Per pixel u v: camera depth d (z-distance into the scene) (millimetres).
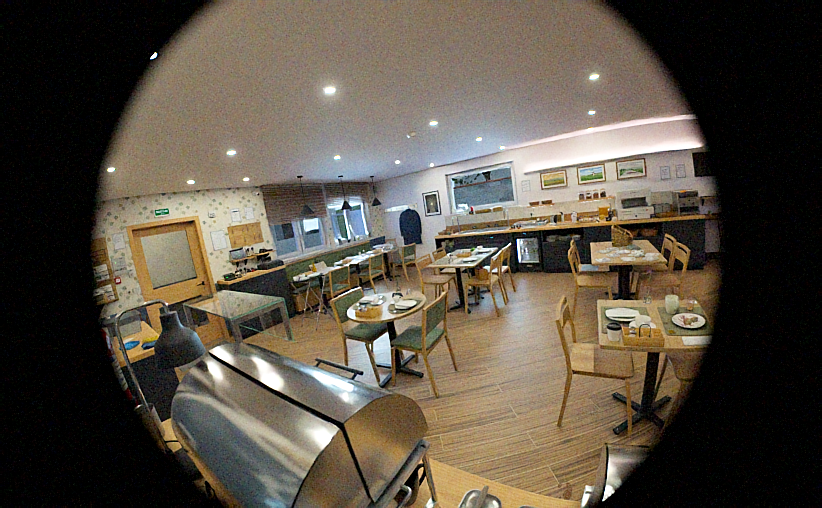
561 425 1788
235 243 4664
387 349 3359
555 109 3058
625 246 3309
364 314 2454
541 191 5583
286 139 2694
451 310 4241
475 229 6476
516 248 5462
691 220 3732
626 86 2374
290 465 381
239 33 1041
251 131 2265
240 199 4797
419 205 7264
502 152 5847
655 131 4241
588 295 3871
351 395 495
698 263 3763
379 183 7842
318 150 3367
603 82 2260
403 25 1236
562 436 1694
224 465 438
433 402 2302
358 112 2333
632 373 1518
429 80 1917
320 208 6192
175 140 2014
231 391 573
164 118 1592
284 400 511
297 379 565
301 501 345
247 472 403
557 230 5499
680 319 1435
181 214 3988
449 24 1273
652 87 2374
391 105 2298
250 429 465
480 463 1632
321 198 6232
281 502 344
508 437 1794
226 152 2673
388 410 506
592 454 1489
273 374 593
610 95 2655
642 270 3171
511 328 3361
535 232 5203
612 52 1653
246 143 2546
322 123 2442
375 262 5641
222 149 2550
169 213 3814
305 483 355
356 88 1861
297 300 5111
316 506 364
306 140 2863
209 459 472
